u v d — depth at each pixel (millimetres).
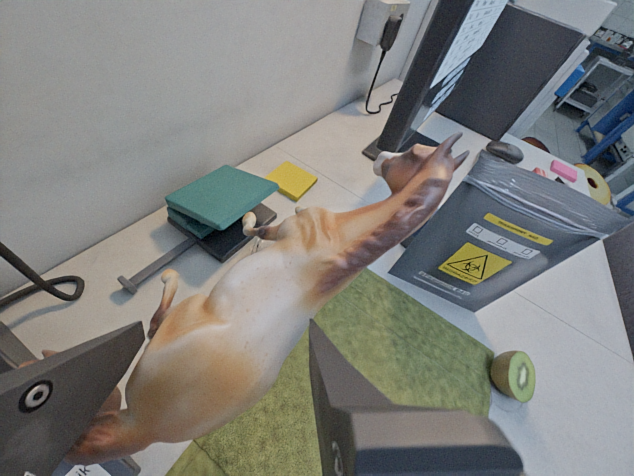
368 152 606
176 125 340
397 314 367
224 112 396
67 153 257
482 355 358
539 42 674
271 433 253
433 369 329
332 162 568
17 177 235
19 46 194
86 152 270
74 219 297
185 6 273
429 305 394
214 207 325
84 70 233
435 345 351
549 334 412
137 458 225
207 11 294
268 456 242
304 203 468
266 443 247
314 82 561
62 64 219
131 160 315
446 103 862
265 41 387
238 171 393
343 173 552
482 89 791
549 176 786
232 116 415
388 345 336
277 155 537
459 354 351
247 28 350
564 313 448
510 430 310
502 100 781
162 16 260
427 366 330
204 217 312
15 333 258
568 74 823
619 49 3742
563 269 523
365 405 62
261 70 413
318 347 93
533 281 480
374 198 524
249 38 361
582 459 308
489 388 331
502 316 413
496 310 418
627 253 584
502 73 746
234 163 484
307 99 575
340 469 56
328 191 504
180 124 344
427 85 337
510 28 687
